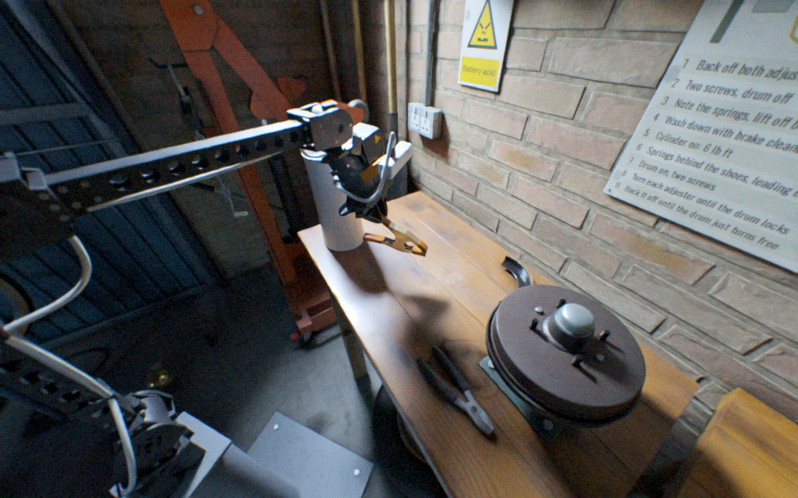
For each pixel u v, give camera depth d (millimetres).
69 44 984
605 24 483
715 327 508
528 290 497
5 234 243
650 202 517
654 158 488
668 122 456
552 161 654
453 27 751
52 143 1119
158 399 481
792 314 423
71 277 1390
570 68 552
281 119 1128
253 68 991
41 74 1009
